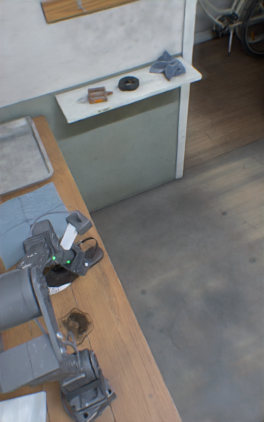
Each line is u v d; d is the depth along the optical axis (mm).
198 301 1858
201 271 1973
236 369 1631
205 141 2716
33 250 672
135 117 1865
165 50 1630
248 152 2595
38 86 1488
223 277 1939
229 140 2701
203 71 3402
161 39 1585
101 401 745
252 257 2009
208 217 2222
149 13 1468
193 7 1525
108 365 860
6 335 930
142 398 808
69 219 906
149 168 2253
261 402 1544
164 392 813
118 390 823
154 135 2038
